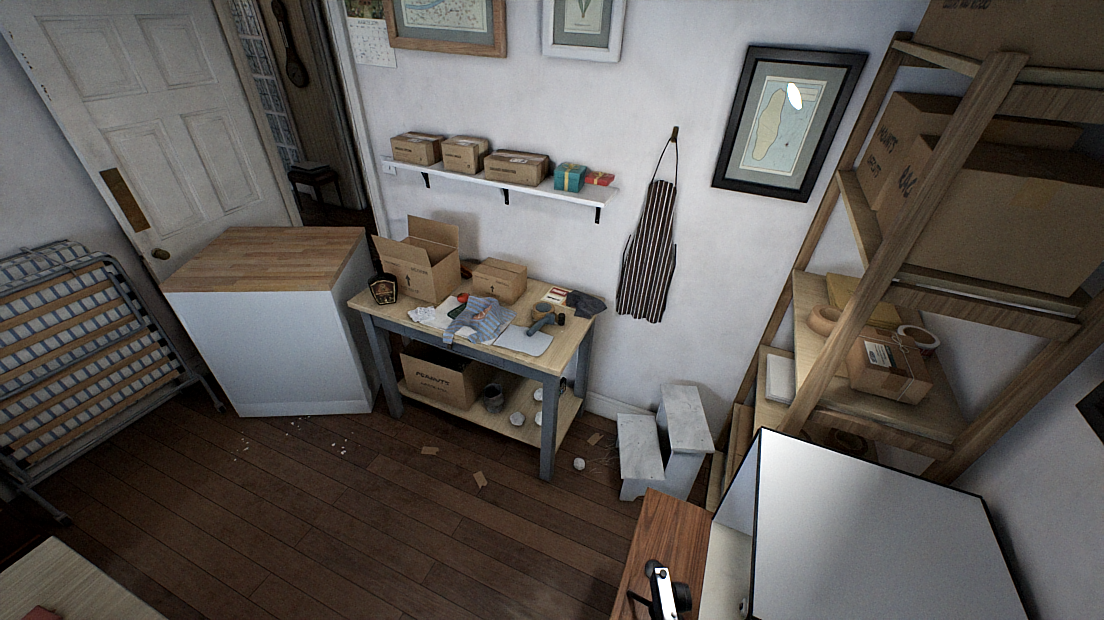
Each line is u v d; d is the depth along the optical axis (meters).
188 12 2.093
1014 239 0.809
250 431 2.483
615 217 1.923
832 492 0.942
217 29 2.224
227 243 2.335
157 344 2.168
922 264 0.897
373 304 2.054
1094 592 0.703
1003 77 0.647
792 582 0.792
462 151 1.859
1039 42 0.679
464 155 1.867
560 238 2.100
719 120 1.553
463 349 1.978
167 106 2.110
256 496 2.170
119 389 2.071
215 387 2.742
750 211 1.681
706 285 1.927
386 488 2.231
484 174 1.915
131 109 1.987
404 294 2.129
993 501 0.956
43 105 1.869
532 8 1.597
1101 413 0.734
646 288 2.026
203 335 2.178
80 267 1.818
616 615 1.143
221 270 2.115
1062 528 0.786
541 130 1.839
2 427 1.738
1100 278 0.858
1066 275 0.804
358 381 2.451
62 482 2.192
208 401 2.649
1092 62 0.668
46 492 2.147
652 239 1.864
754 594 0.773
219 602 1.794
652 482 2.108
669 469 2.034
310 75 4.232
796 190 1.547
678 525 1.345
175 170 2.218
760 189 1.587
